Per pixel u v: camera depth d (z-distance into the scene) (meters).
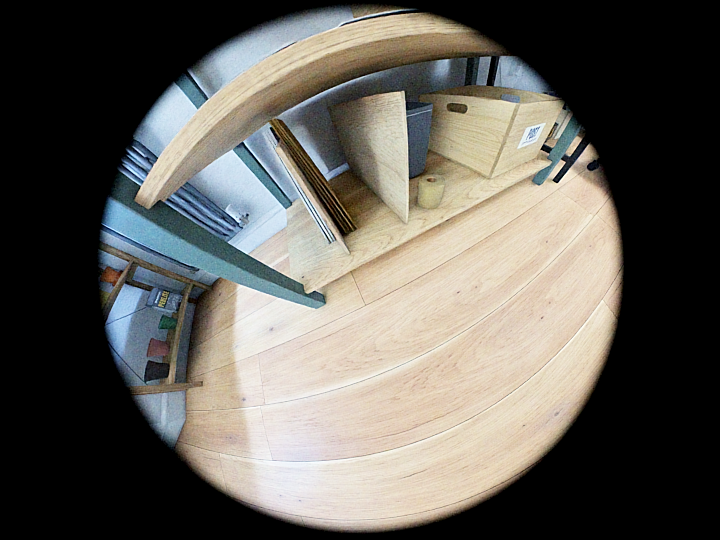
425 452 0.202
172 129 0.224
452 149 0.401
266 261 0.685
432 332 0.328
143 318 0.439
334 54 0.065
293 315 0.482
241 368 0.444
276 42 0.186
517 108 0.162
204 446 0.301
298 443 0.274
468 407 0.222
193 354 0.582
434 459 0.187
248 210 0.611
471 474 0.144
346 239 0.403
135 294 0.432
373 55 0.101
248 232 0.688
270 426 0.314
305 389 0.350
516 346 0.240
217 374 0.464
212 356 0.522
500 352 0.250
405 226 0.359
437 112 0.348
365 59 0.111
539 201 0.359
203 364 0.519
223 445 0.298
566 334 0.194
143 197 0.070
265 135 0.157
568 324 0.199
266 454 0.267
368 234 0.386
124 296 0.369
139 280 0.475
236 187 0.501
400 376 0.304
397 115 0.154
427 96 0.332
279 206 0.665
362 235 0.391
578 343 0.170
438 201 0.336
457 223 0.441
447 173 0.407
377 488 0.179
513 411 0.180
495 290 0.314
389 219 0.387
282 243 0.705
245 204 0.580
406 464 0.197
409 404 0.267
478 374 0.248
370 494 0.173
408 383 0.291
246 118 0.121
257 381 0.401
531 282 0.282
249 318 0.547
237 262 0.193
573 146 0.386
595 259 0.209
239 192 0.524
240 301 0.620
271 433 0.302
